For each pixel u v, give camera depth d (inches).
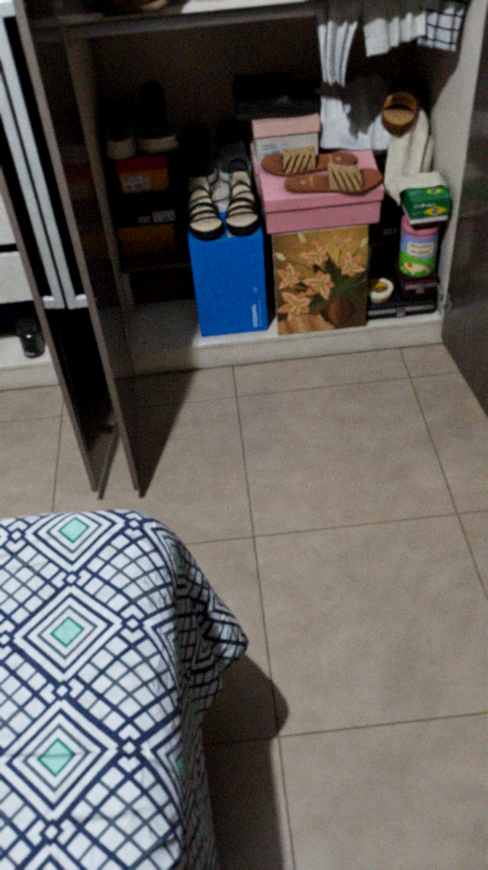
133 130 86.92
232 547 75.65
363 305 89.20
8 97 51.90
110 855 33.40
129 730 37.11
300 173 81.75
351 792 59.65
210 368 93.36
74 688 38.89
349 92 86.58
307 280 86.72
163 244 91.60
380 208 88.23
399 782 59.93
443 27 72.08
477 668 65.76
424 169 86.71
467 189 77.29
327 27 71.64
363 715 63.64
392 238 91.12
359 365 92.09
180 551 49.18
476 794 59.00
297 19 87.20
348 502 78.48
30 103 60.29
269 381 91.19
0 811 35.18
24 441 87.06
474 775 59.94
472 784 59.50
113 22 70.18
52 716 38.03
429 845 56.83
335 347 92.69
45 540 45.15
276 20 87.08
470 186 76.50
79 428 72.86
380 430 84.85
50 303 63.28
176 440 85.73
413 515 76.89
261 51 89.23
